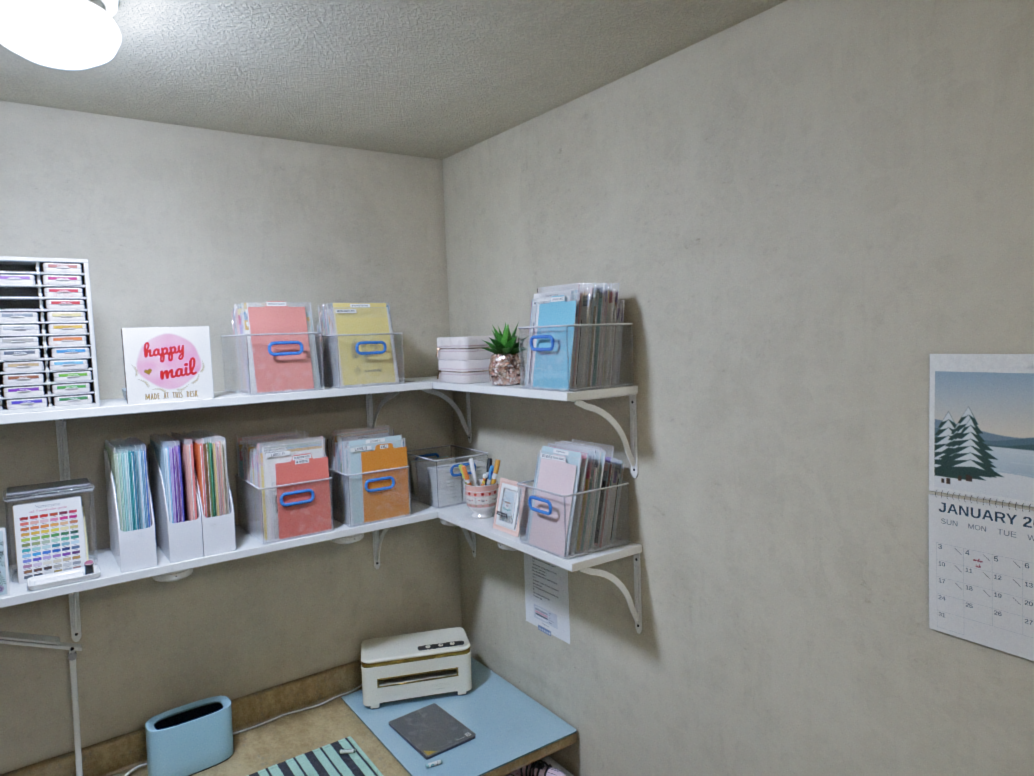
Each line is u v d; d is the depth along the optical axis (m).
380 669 2.165
